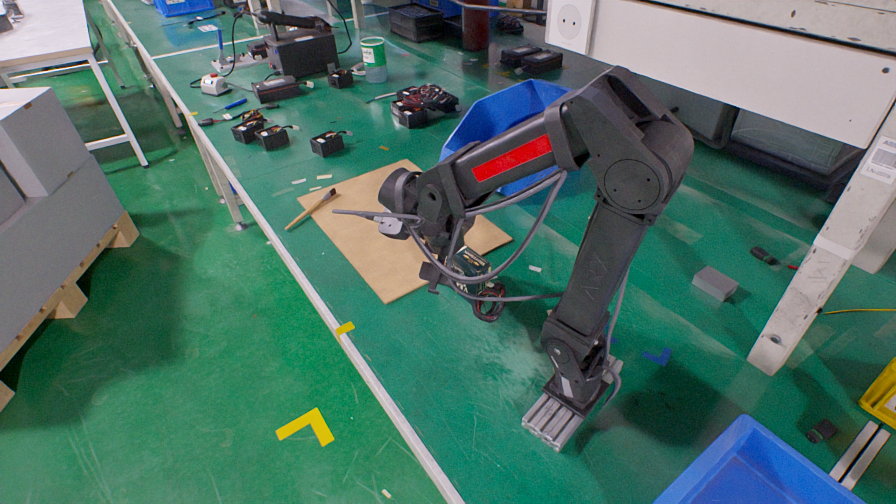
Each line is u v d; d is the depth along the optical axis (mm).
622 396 691
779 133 1146
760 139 1187
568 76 1676
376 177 1166
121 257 2206
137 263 2171
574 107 398
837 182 1018
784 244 949
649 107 424
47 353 1782
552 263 917
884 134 489
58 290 1842
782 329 666
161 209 2504
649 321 800
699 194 1092
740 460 608
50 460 1462
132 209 2509
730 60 582
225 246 2254
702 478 535
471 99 1539
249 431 1523
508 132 492
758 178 1137
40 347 1804
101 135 3197
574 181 1145
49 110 1830
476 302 744
